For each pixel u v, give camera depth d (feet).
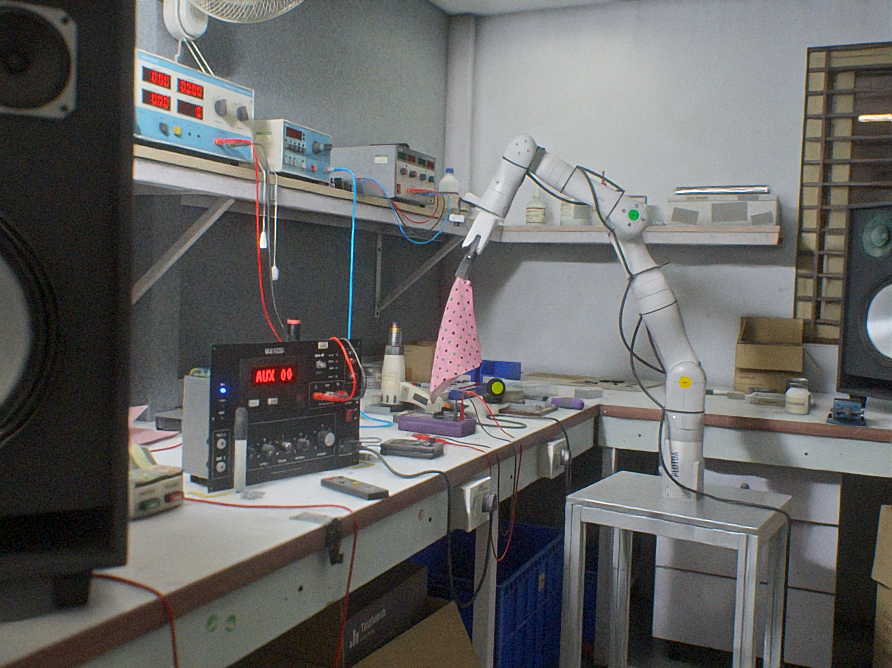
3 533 3.098
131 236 2.870
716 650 9.435
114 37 2.867
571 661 6.874
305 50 8.865
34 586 3.131
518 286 11.903
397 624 5.860
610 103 11.305
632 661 9.082
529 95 11.752
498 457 6.085
